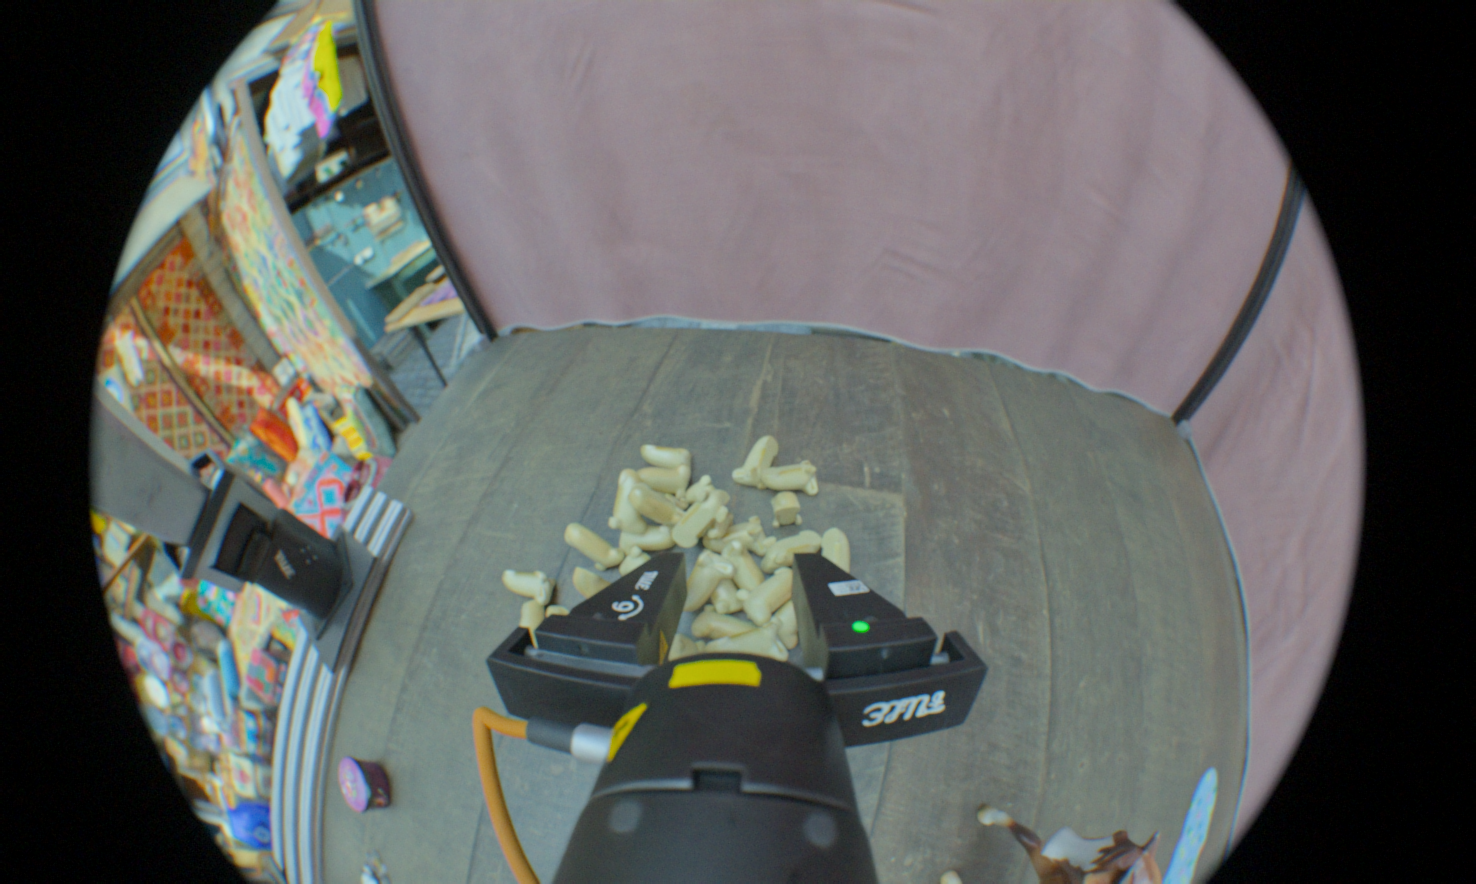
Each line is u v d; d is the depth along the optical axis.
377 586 0.220
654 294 0.383
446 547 0.246
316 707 0.122
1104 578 0.166
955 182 0.194
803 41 0.141
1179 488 0.183
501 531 0.252
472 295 0.388
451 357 2.143
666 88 0.188
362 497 0.268
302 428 1.306
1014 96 0.114
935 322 0.304
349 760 0.099
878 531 0.224
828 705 0.068
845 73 0.158
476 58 0.137
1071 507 0.207
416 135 0.198
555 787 0.139
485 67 0.150
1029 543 0.199
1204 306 0.123
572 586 0.221
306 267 0.560
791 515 0.215
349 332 0.851
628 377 0.345
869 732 0.078
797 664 0.181
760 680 0.066
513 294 0.408
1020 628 0.166
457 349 2.193
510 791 0.134
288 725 0.100
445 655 0.189
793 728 0.054
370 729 0.140
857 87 0.165
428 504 0.276
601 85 0.189
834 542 0.201
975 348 0.324
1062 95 0.091
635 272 0.359
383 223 1.819
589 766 0.149
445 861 0.085
